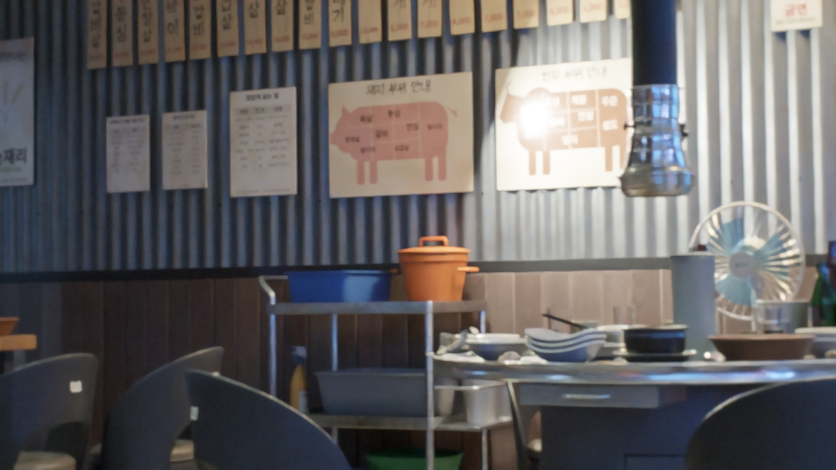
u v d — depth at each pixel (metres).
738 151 5.065
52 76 6.363
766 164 5.025
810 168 4.960
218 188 5.978
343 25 5.736
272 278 5.362
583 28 5.320
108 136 6.215
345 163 5.715
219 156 5.978
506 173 5.418
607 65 5.263
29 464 4.073
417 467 5.089
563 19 5.339
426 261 5.219
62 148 6.345
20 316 6.393
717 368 3.075
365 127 5.682
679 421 3.325
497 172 5.434
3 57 6.476
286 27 5.849
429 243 5.553
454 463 5.168
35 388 4.024
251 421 2.980
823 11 4.950
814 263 4.928
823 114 4.935
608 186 5.260
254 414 2.977
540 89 5.372
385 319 5.620
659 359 3.124
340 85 5.737
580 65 5.308
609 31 5.286
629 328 3.162
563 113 5.329
